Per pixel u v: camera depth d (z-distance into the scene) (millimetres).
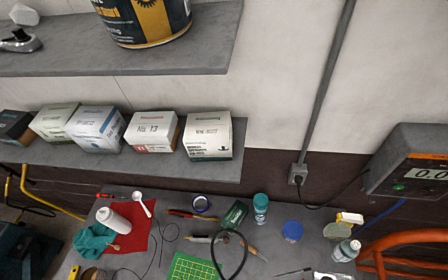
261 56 517
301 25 447
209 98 652
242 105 653
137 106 737
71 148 708
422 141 556
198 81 608
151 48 353
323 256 951
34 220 2274
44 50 403
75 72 345
